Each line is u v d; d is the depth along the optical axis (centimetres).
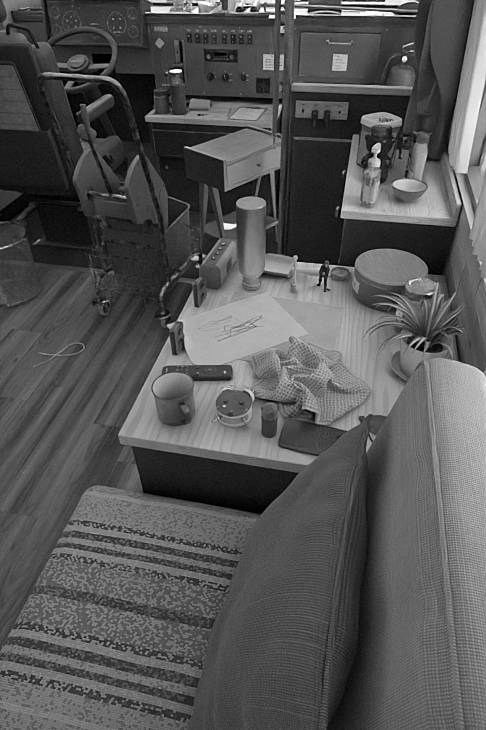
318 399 107.8
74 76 159.0
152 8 296.7
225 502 110.5
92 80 157.7
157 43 277.7
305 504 68.3
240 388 111.1
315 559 58.2
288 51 183.1
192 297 138.1
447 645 41.7
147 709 78.1
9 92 208.6
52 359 211.5
